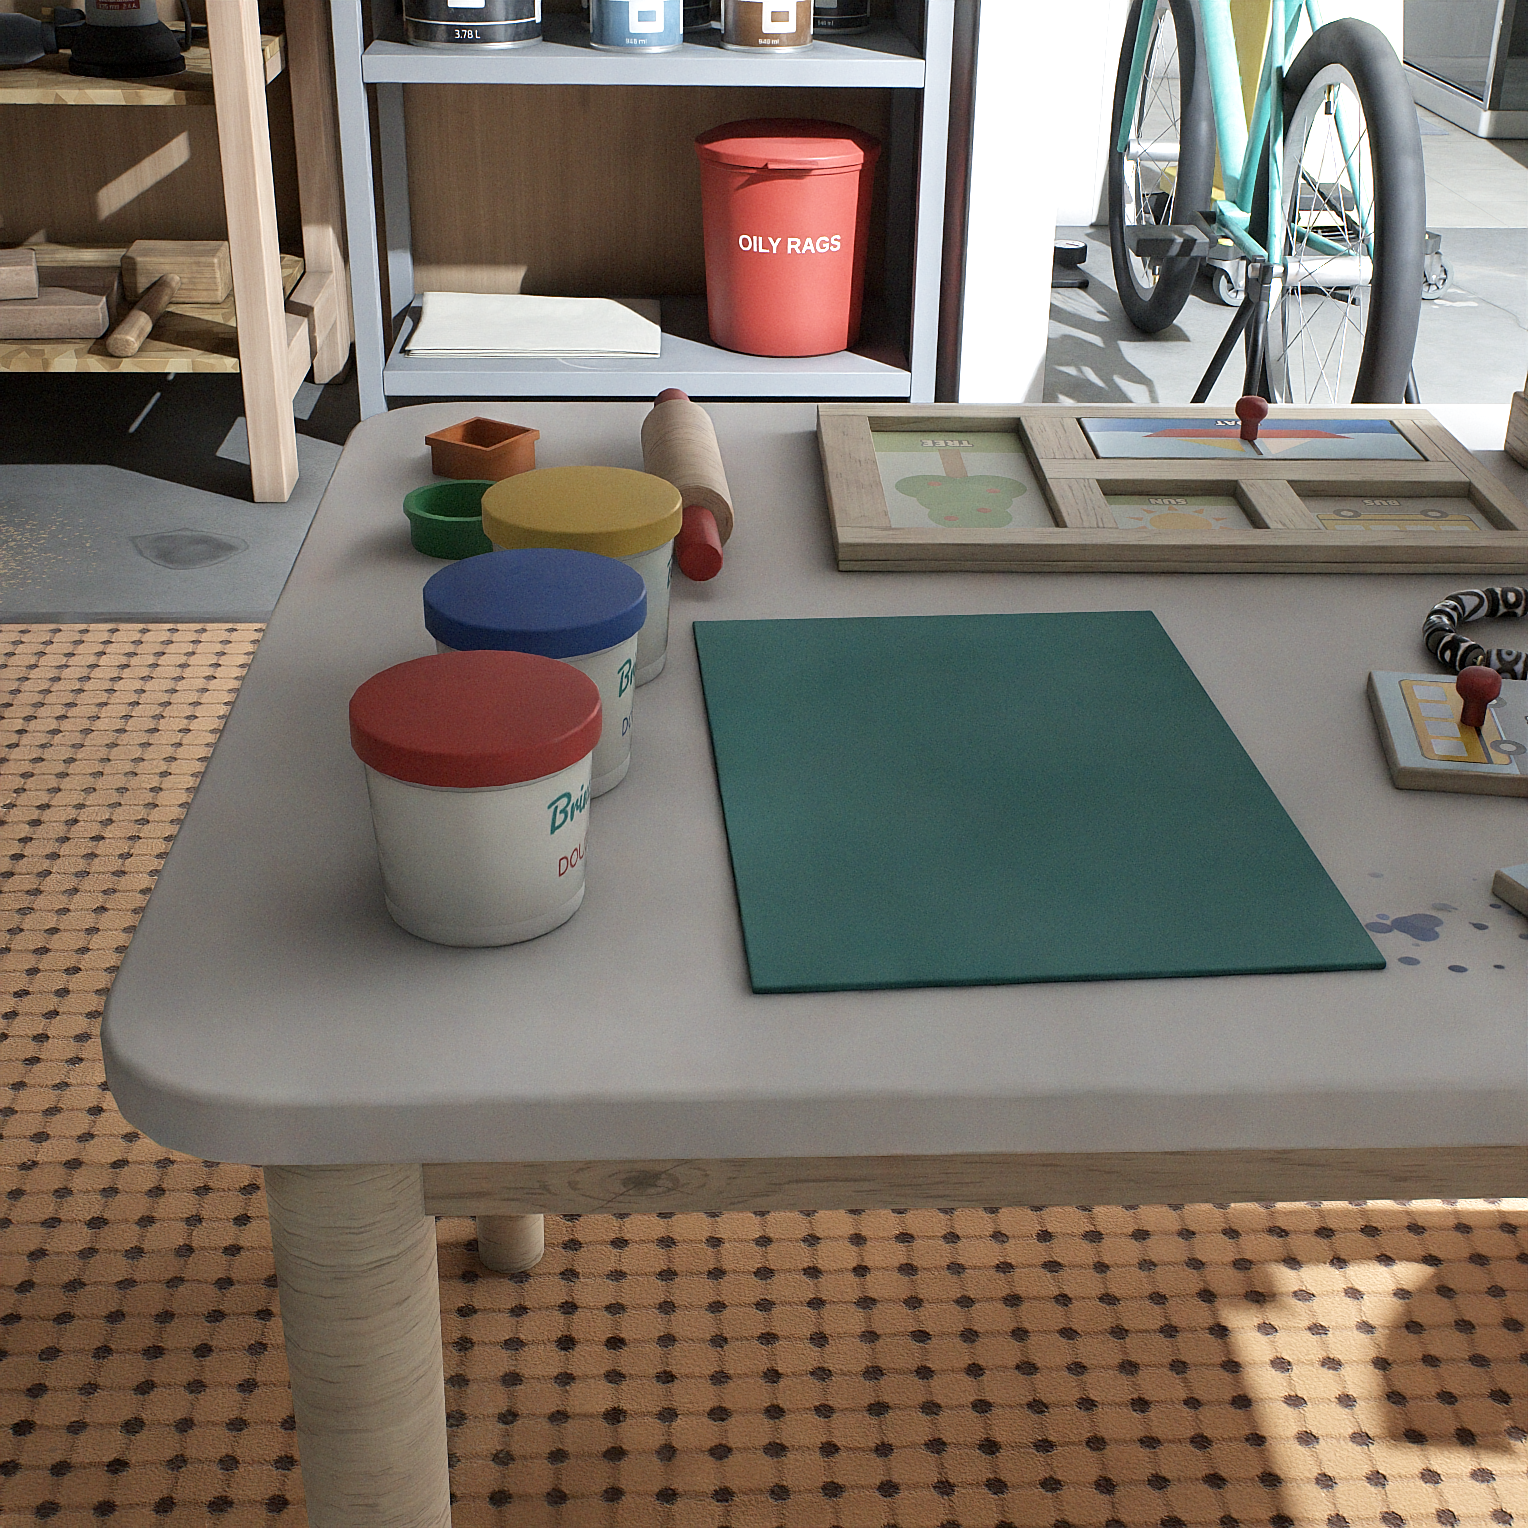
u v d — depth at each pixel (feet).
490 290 9.390
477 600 2.183
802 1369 3.797
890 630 2.652
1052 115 7.852
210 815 2.207
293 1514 3.475
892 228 9.230
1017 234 8.042
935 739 2.374
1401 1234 4.161
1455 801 2.281
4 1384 3.731
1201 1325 3.917
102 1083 4.542
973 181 7.946
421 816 1.914
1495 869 2.148
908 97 8.987
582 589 2.215
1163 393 9.316
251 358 7.618
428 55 7.763
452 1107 1.775
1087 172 12.173
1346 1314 3.951
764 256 8.324
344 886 2.080
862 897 2.058
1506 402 9.278
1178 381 9.486
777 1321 3.909
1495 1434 3.681
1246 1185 2.065
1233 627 2.704
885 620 2.680
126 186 9.117
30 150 9.033
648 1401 3.719
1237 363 9.763
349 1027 1.860
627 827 2.198
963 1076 1.809
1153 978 1.953
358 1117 1.775
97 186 9.112
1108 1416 3.705
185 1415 3.671
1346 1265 4.075
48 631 6.714
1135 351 9.917
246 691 2.482
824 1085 1.794
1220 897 2.069
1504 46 14.674
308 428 8.675
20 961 4.971
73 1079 4.553
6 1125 4.403
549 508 2.435
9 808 5.649
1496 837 2.210
